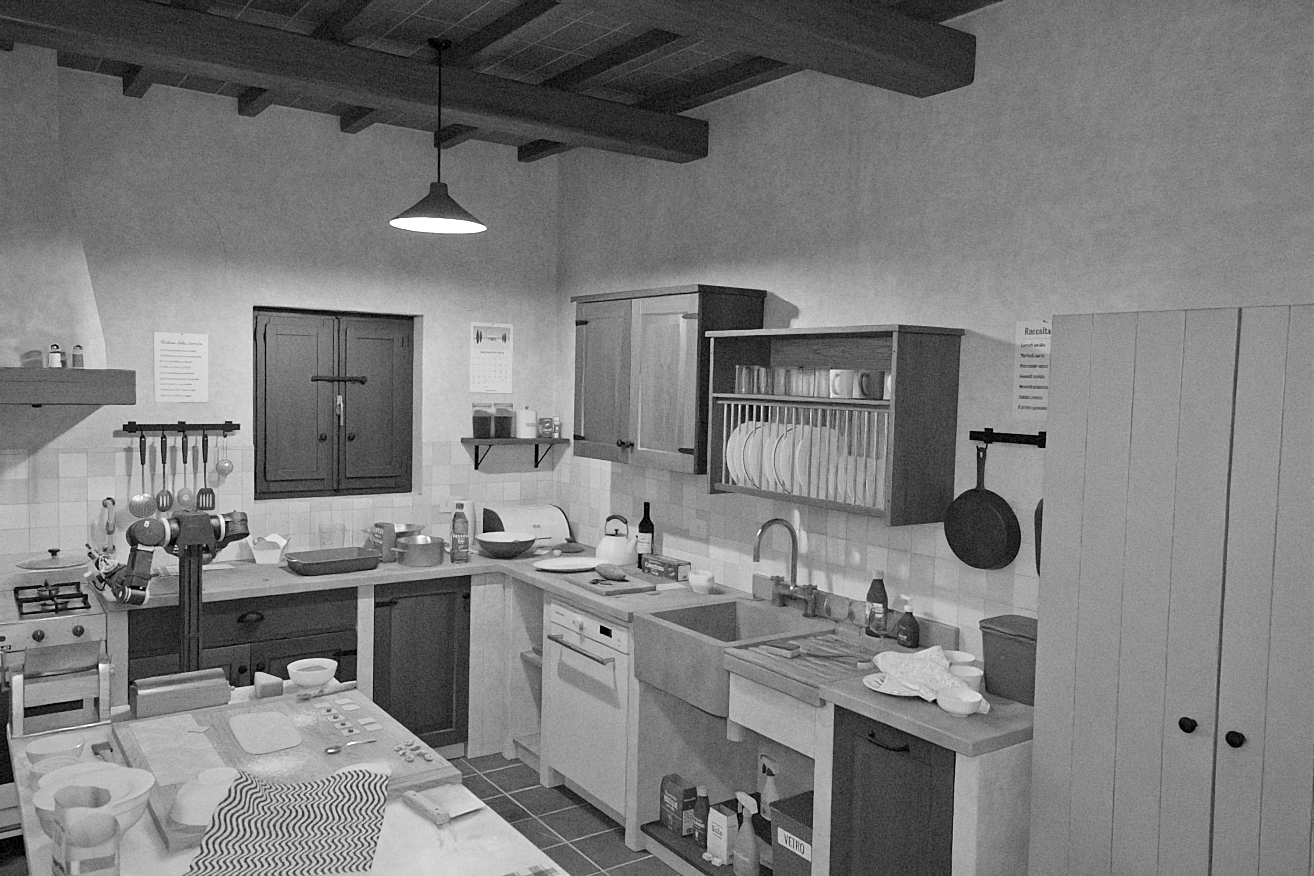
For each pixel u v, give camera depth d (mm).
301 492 4821
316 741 2413
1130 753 2326
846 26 2863
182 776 2195
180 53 3133
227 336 4477
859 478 3332
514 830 2020
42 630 3614
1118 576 2341
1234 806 2145
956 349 3215
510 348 5260
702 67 3810
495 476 5256
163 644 3856
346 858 1887
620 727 3825
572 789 4298
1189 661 2213
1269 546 2078
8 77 3665
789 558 3905
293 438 4758
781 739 3081
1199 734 2199
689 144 4246
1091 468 2391
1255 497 2098
